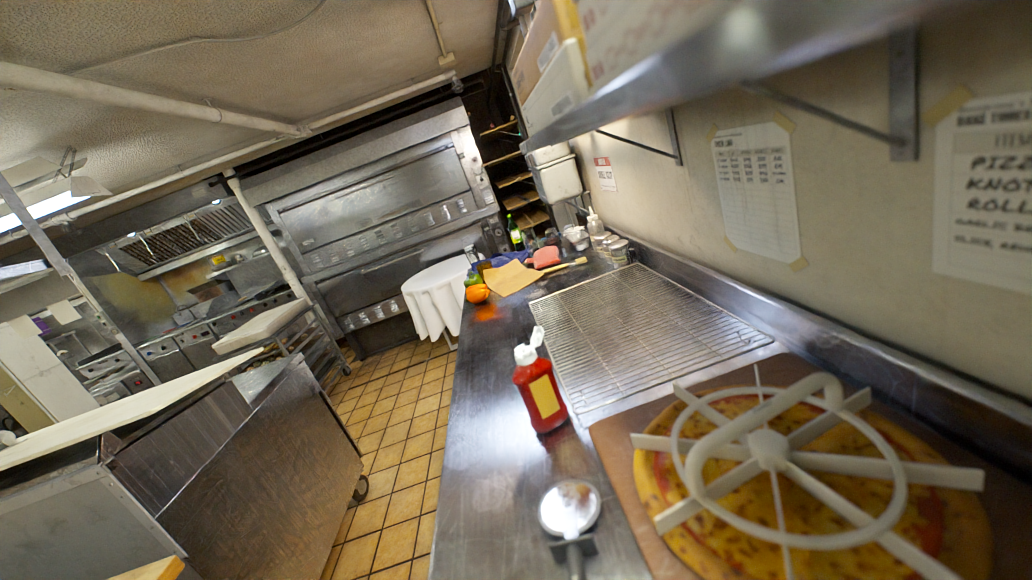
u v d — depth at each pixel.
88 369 4.086
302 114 2.264
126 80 1.244
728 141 0.699
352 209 3.243
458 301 2.706
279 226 3.239
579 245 1.676
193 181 2.849
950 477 0.377
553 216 3.216
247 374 1.723
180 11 1.023
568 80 0.447
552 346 0.953
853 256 0.531
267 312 3.259
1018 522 0.355
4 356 2.211
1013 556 0.335
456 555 0.540
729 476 0.447
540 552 0.501
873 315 0.534
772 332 0.714
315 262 3.445
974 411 0.409
